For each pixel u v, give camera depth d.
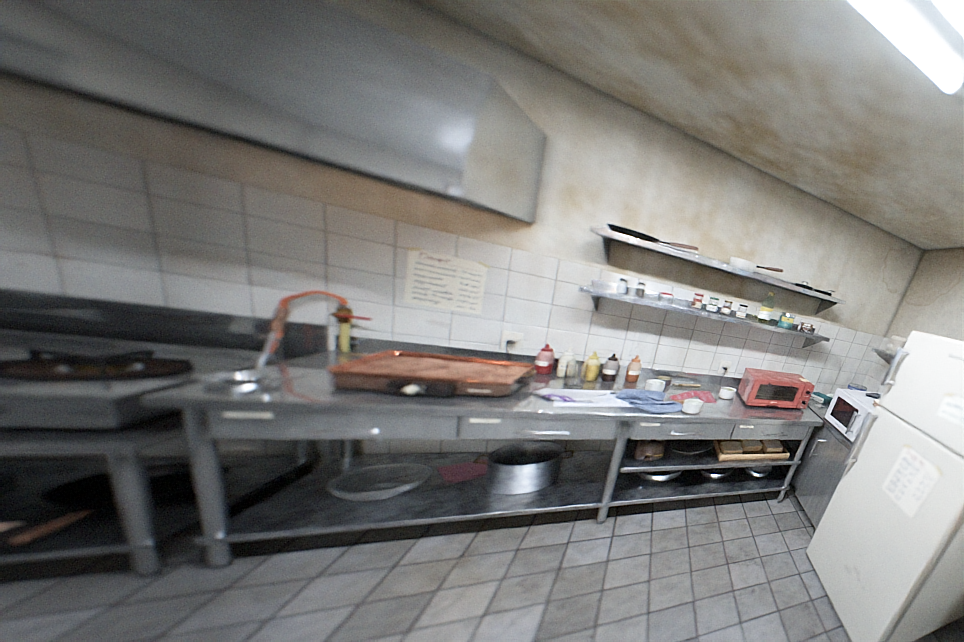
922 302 2.279
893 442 1.285
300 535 1.151
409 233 1.222
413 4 1.030
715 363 2.000
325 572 1.060
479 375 1.208
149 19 0.614
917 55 0.674
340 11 0.740
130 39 0.605
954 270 2.092
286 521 1.057
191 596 0.921
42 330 0.968
